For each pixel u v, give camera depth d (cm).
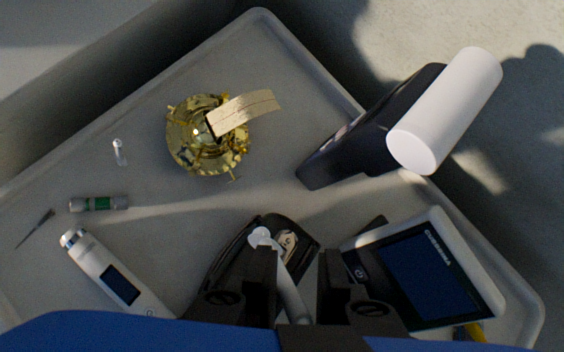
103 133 41.6
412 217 33.7
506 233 47.4
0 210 35.9
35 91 37.6
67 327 6.3
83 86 47.9
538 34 32.7
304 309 11.7
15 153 47.7
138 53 52.8
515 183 42.5
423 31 42.1
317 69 49.2
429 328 33.1
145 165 41.3
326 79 48.9
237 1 66.6
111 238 37.2
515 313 41.1
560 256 42.5
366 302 9.7
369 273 36.6
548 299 47.5
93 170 39.9
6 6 38.8
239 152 41.6
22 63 36.5
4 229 35.3
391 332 8.1
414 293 33.7
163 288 36.0
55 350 5.4
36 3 39.7
